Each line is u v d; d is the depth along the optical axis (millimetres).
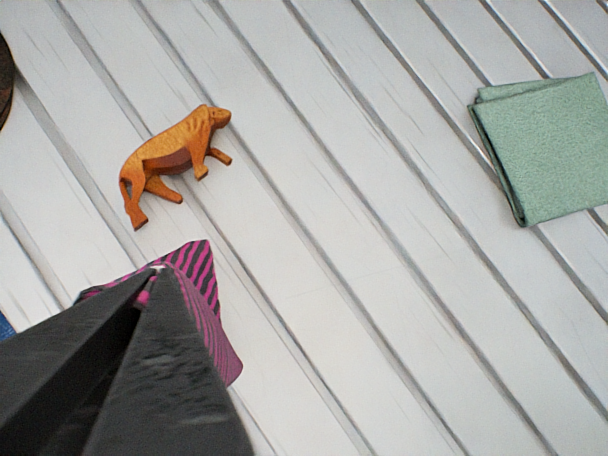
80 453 82
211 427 59
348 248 427
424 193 453
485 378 417
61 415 73
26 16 433
